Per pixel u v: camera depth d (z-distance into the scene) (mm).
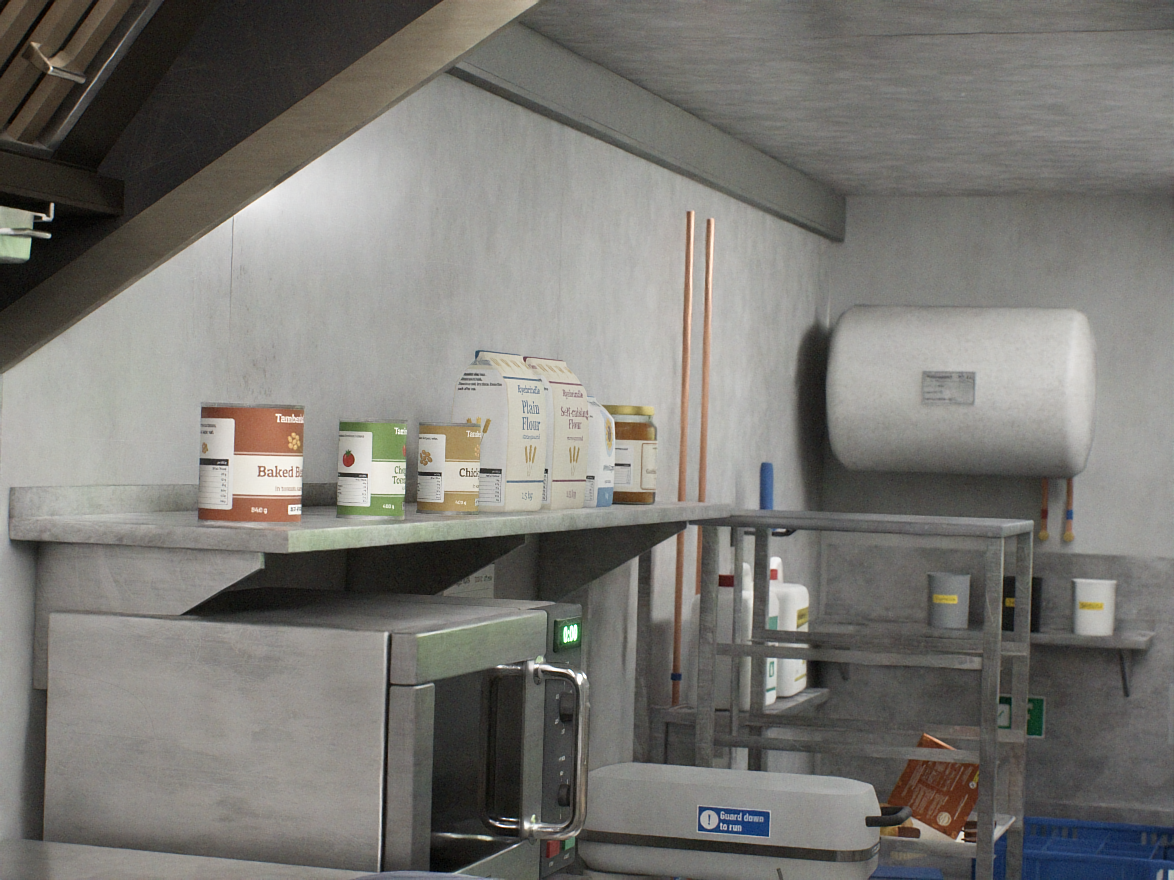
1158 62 3741
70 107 2135
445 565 3050
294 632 2231
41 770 2377
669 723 4445
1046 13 3361
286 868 2152
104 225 2237
